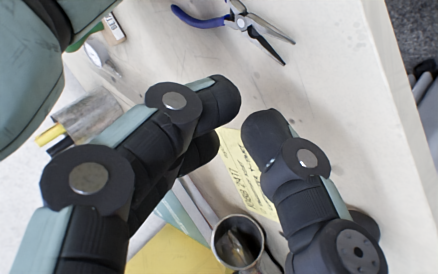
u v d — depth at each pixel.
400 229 0.243
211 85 0.121
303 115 0.240
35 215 0.071
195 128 0.115
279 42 0.212
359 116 0.204
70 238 0.067
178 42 0.299
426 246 0.235
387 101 0.183
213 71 0.288
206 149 0.143
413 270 0.263
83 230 0.069
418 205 0.216
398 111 0.184
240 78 0.266
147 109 0.102
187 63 0.311
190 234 0.609
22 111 0.087
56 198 0.073
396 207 0.232
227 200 0.471
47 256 0.064
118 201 0.077
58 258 0.064
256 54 0.235
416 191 0.209
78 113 0.511
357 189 0.250
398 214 0.235
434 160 0.557
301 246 0.114
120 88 0.494
